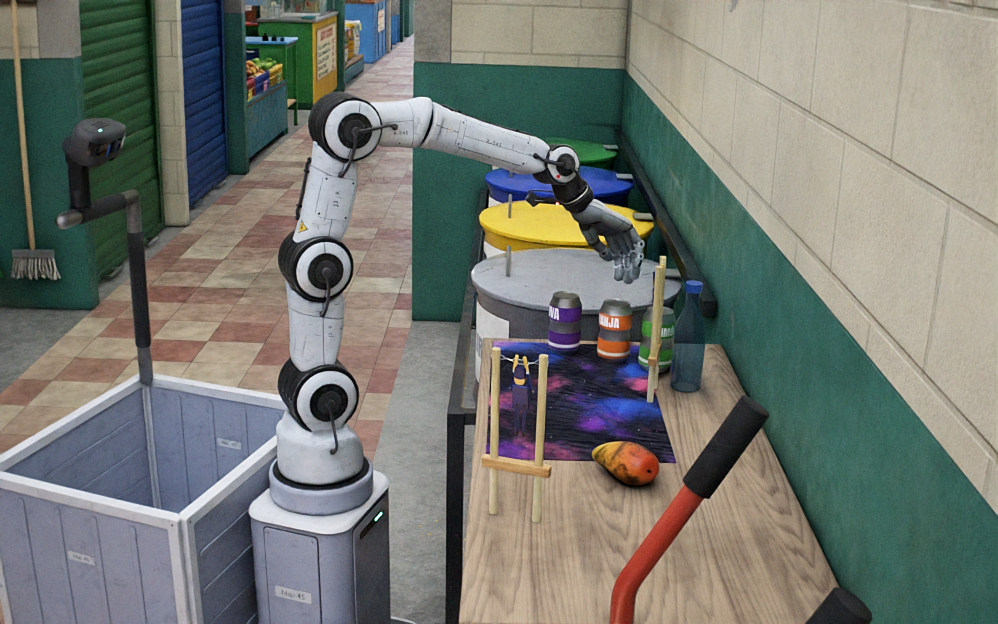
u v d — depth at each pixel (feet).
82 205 7.053
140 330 7.915
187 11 22.282
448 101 15.329
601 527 5.245
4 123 15.356
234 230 20.984
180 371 14.120
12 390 13.273
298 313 6.355
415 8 14.918
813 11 5.555
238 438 8.028
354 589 6.718
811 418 5.434
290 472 6.593
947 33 3.769
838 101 5.106
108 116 18.043
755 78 6.914
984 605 3.319
